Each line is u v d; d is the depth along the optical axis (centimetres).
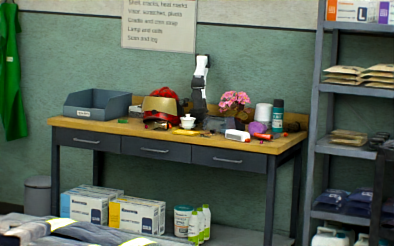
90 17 565.4
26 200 573.8
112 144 502.7
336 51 495.9
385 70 452.6
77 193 530.2
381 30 447.6
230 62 529.6
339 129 493.0
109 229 303.8
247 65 525.3
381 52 490.7
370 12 458.5
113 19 558.6
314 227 523.1
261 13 516.8
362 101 499.4
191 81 507.7
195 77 508.2
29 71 591.5
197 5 533.1
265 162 464.9
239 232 530.0
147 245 286.1
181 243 300.0
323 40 464.1
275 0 512.0
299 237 528.1
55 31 578.1
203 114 513.3
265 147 463.3
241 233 528.1
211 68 535.4
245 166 470.1
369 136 500.8
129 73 559.7
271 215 470.0
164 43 545.3
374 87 459.0
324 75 467.3
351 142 475.1
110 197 526.1
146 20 548.1
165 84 550.1
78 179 588.2
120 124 509.1
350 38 496.8
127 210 510.3
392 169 498.1
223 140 474.2
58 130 516.7
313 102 468.3
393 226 403.3
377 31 490.0
